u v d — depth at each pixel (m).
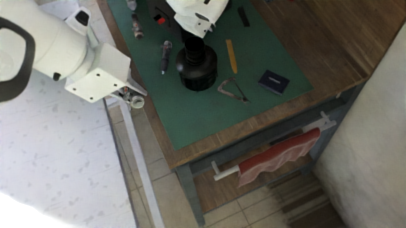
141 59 1.042
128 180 1.751
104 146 0.959
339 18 0.992
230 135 0.912
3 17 0.457
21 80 0.454
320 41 1.044
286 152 1.034
